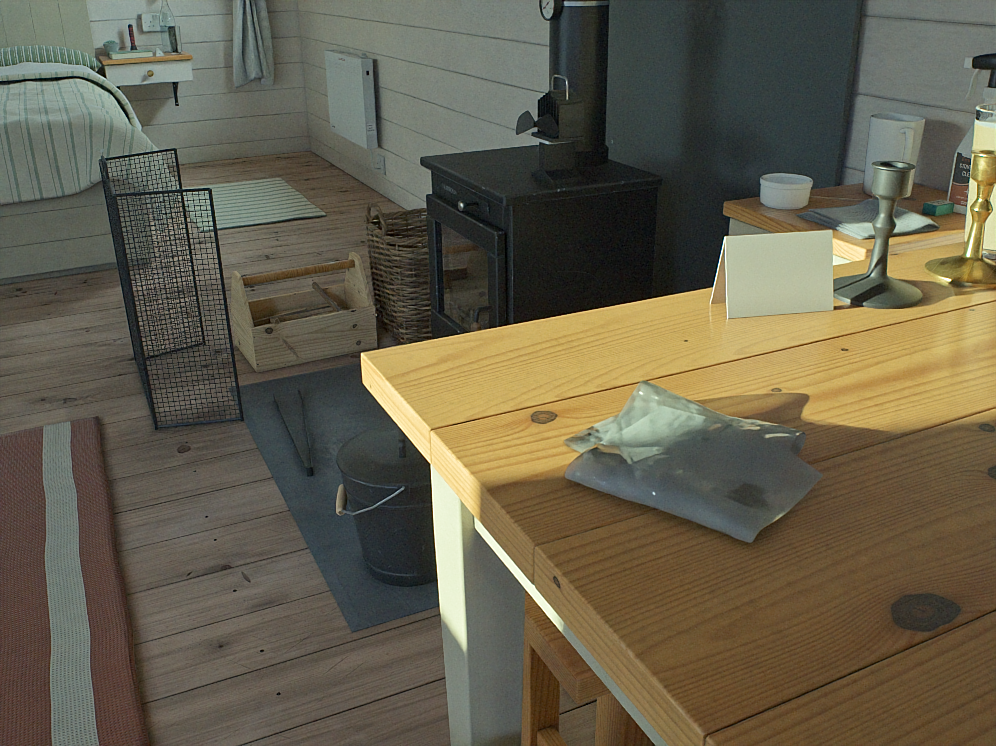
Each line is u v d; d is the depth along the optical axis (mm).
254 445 2179
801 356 722
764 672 404
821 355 724
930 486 543
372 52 4226
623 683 429
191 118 5212
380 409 2330
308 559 1761
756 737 370
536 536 503
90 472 2054
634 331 775
